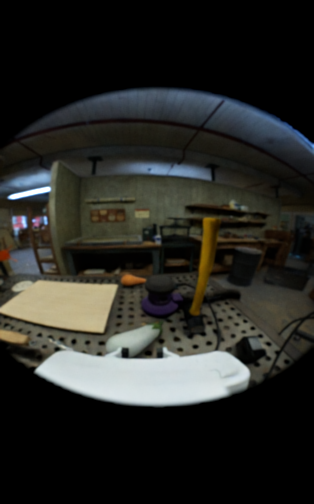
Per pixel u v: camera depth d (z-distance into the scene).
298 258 2.804
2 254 0.980
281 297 1.267
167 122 0.968
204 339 0.250
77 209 1.994
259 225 2.790
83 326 0.267
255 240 2.032
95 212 2.124
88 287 0.495
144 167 2.933
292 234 2.063
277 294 1.364
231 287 1.767
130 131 1.283
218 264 2.371
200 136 1.374
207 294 0.416
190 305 0.362
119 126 1.118
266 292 1.477
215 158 2.034
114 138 1.446
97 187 1.993
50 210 1.306
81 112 0.653
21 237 4.202
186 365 0.076
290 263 2.635
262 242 2.156
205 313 0.365
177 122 0.977
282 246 2.288
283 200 3.616
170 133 1.363
